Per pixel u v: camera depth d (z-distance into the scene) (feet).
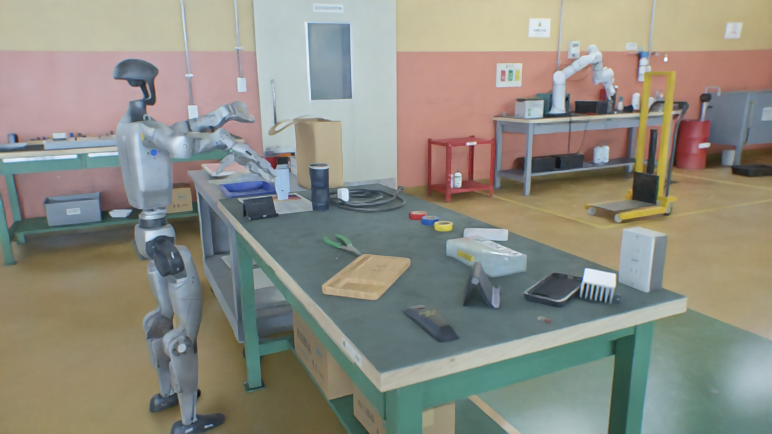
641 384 4.019
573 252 13.374
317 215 6.269
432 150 20.093
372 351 3.120
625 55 22.844
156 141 5.526
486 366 3.387
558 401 7.300
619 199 18.860
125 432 6.836
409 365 2.969
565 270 4.352
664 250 3.865
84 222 14.561
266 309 8.434
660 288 3.937
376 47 18.170
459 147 20.537
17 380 8.102
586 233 14.939
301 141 8.571
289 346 7.692
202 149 5.583
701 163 24.308
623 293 3.877
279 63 17.001
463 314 3.582
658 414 6.979
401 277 4.263
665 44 23.629
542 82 21.428
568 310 3.616
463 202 18.910
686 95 24.815
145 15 15.396
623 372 4.019
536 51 20.999
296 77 17.307
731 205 17.675
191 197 16.973
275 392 7.643
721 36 24.885
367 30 17.919
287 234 5.520
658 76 23.862
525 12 20.429
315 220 6.047
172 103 16.172
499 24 20.090
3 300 11.115
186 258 6.245
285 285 4.726
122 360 8.613
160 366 7.225
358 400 5.834
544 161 20.846
